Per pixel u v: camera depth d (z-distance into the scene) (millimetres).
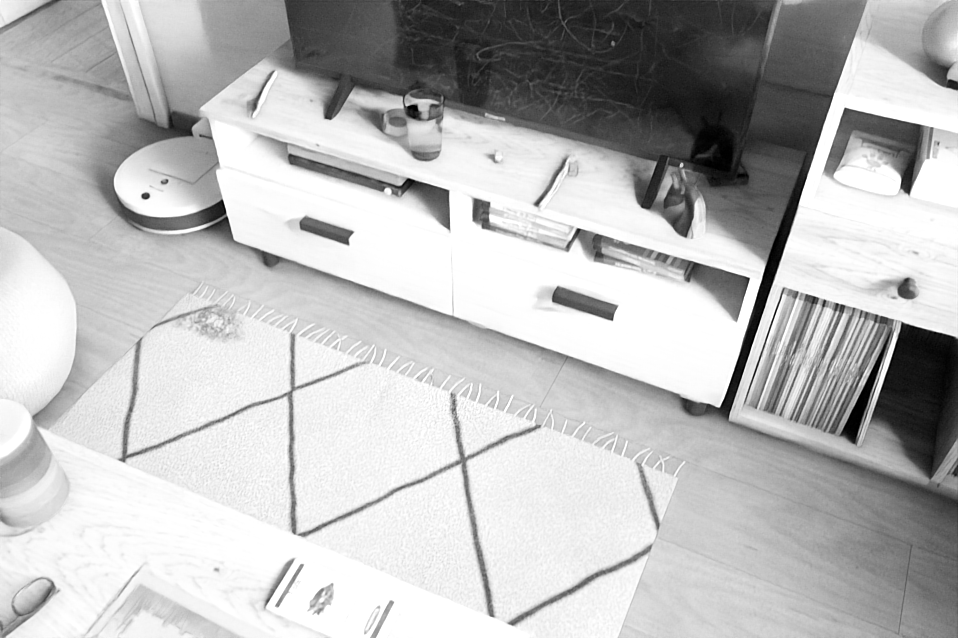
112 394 1898
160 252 2238
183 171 2323
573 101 1619
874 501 1695
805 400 1685
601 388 1903
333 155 1788
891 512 1677
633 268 1695
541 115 1672
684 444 1795
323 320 2059
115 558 1156
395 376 1928
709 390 1715
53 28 3104
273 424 1837
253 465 1763
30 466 1131
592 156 1713
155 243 2263
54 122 2672
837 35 1609
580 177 1665
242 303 2102
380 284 1967
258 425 1835
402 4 1648
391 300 2104
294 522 1670
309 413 1857
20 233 2297
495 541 1637
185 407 1870
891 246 1332
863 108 1212
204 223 2276
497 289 1801
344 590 1112
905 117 1194
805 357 1617
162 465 1765
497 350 1986
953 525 1656
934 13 1225
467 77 1692
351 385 1910
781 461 1763
